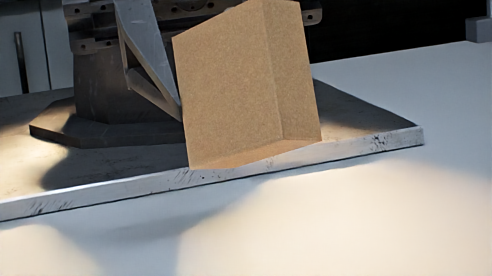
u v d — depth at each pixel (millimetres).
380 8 1921
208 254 634
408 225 655
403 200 701
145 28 553
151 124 858
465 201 690
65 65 1788
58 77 1789
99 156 809
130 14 558
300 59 498
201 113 519
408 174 755
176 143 828
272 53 483
